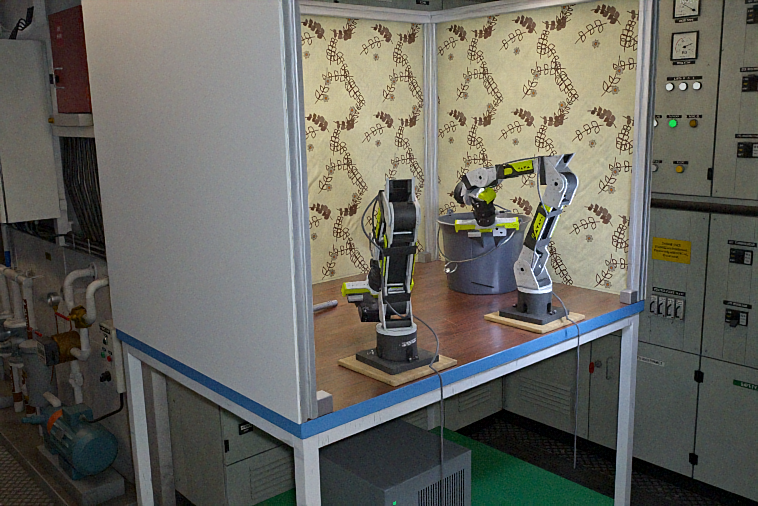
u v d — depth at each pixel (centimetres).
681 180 267.5
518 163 197.0
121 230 192.6
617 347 297.9
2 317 365.1
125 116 180.0
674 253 273.8
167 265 174.4
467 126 266.1
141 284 187.9
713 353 268.4
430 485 213.0
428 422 299.2
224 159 146.8
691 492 287.4
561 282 245.1
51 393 326.8
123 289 197.6
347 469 213.2
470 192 214.8
